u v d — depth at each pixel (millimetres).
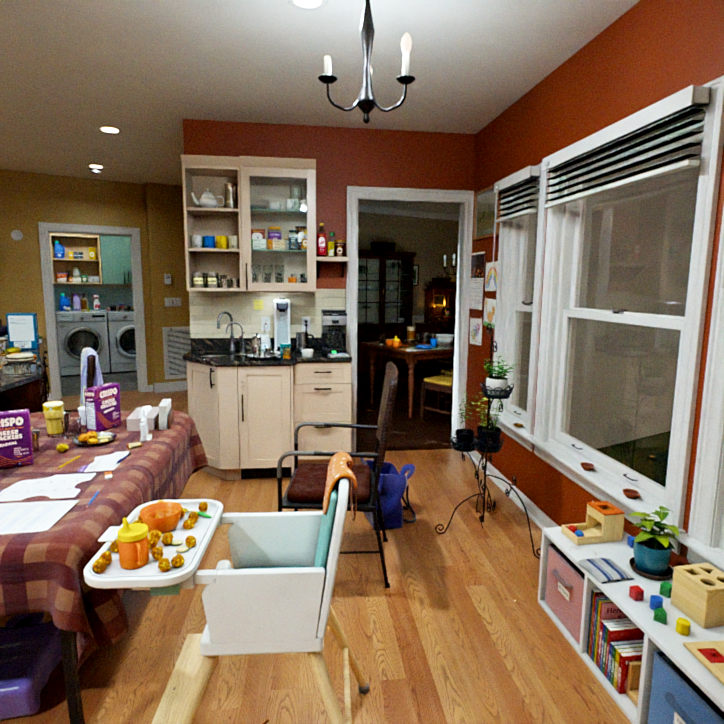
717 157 1820
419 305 9062
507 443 3676
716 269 1852
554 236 2969
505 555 2813
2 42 2703
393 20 2435
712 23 1859
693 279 1942
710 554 1834
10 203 5894
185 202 3742
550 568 2315
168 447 2248
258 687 1877
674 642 1602
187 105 3636
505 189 3561
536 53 2765
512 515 3303
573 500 2815
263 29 2535
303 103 3571
